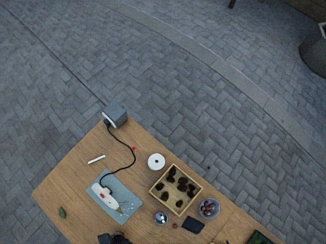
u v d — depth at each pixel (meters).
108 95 1.860
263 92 2.143
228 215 0.795
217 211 0.772
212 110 1.932
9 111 1.641
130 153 0.866
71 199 0.738
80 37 2.176
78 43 2.132
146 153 0.876
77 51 2.072
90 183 0.784
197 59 2.202
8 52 1.968
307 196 1.655
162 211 0.776
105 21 2.353
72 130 1.664
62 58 2.008
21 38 2.096
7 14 2.279
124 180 0.813
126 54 2.108
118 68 2.011
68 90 1.832
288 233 1.479
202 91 2.014
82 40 2.155
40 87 1.807
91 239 0.677
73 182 0.772
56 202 0.718
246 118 1.950
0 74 1.812
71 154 0.824
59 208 0.710
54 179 0.761
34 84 1.813
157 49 2.194
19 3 2.424
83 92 1.841
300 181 1.720
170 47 2.234
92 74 1.950
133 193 0.794
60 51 2.048
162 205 0.788
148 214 0.764
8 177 1.373
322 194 1.683
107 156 0.846
